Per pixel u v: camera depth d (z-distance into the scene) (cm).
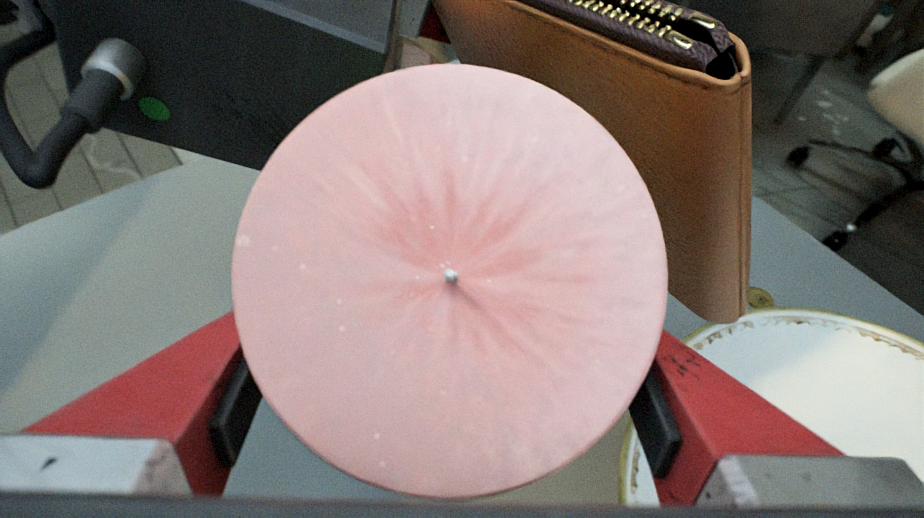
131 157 161.1
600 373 7.6
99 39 12.7
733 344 29.3
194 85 13.8
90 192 151.5
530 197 7.7
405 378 7.6
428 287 7.7
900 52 199.4
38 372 36.0
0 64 13.7
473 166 7.8
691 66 9.6
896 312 44.8
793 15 161.6
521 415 7.6
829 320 30.1
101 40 12.7
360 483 33.3
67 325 38.3
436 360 7.6
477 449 7.5
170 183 47.5
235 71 13.5
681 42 9.5
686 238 13.9
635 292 7.7
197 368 7.3
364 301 7.6
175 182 47.6
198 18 12.3
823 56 173.3
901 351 29.5
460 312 7.7
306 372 7.5
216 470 7.3
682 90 9.9
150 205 45.7
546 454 7.5
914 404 28.8
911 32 241.8
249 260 7.6
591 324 7.7
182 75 13.5
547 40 13.1
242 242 7.6
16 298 39.3
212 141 15.3
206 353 7.6
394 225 7.7
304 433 7.5
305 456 34.0
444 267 7.7
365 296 7.6
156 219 44.9
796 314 30.1
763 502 5.7
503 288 7.7
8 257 41.4
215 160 49.6
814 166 183.2
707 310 16.5
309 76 13.6
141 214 45.1
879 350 29.7
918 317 44.6
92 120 11.5
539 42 13.5
